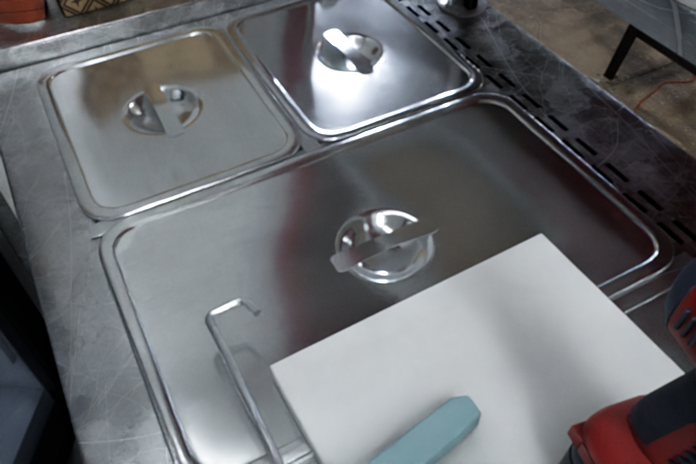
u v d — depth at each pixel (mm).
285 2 984
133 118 807
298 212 686
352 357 543
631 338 555
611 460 399
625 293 612
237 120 788
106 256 643
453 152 749
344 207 691
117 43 911
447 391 522
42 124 792
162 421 527
